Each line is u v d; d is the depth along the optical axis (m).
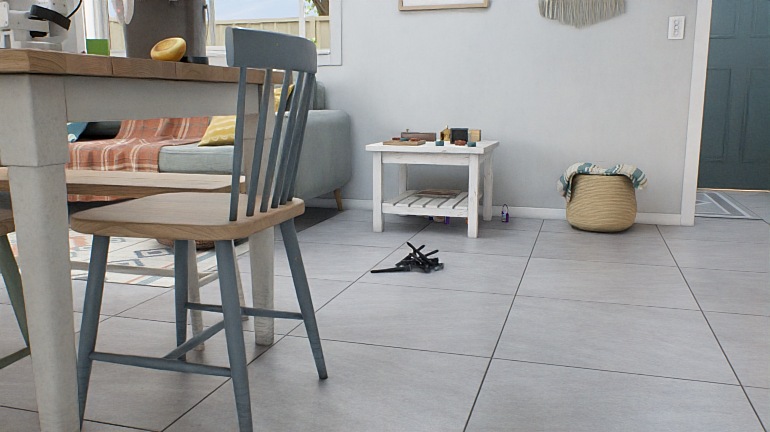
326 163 3.624
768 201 4.480
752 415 1.443
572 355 1.781
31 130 1.011
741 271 2.654
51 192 1.053
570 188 3.449
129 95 1.228
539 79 3.719
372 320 2.063
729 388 1.578
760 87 4.817
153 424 1.402
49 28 1.278
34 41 1.257
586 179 3.392
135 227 1.242
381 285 2.451
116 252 2.956
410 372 1.670
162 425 1.398
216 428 1.385
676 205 3.621
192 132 3.929
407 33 3.890
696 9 3.436
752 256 2.908
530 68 3.723
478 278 2.548
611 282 2.493
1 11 1.193
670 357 1.768
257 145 1.266
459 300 2.269
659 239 3.260
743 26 4.784
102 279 1.344
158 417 1.433
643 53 3.543
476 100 3.839
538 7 3.657
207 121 3.917
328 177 3.669
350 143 4.023
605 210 3.353
